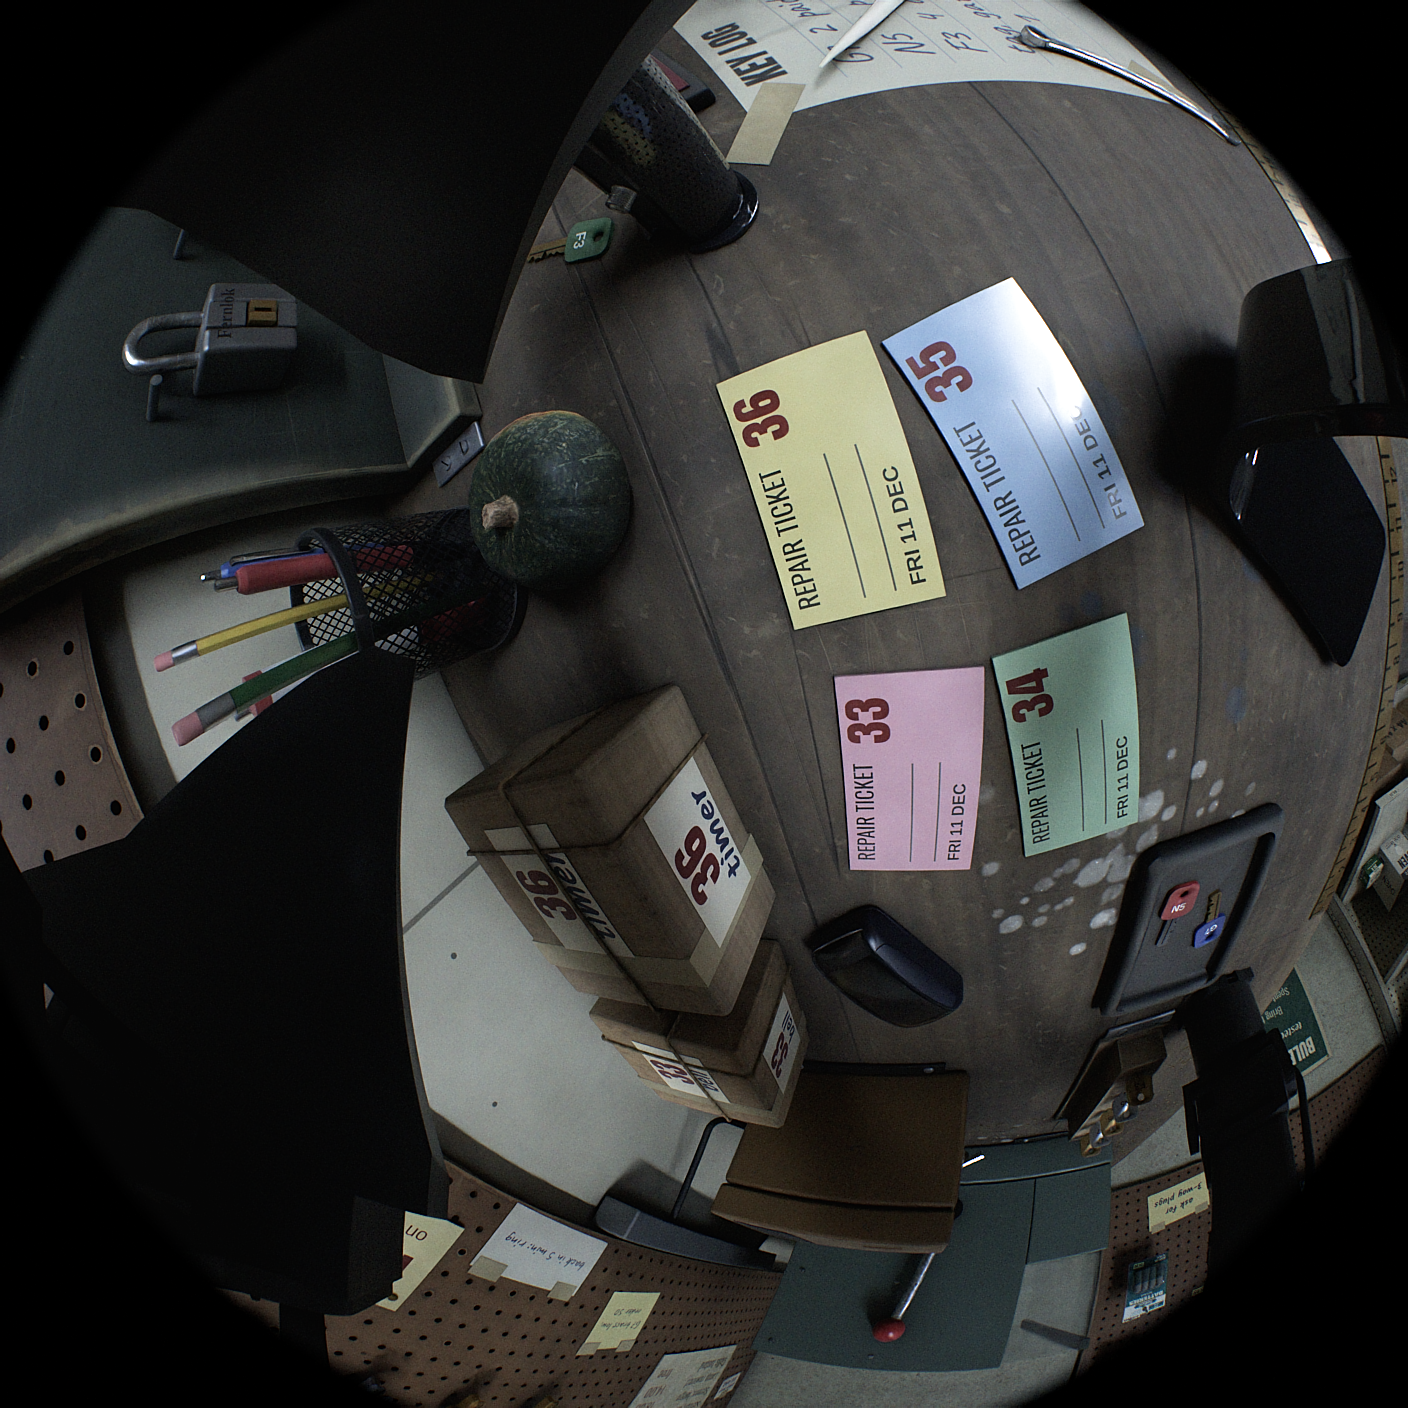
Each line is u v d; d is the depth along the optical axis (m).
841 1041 0.270
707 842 0.185
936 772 0.171
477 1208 0.138
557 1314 0.108
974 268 0.096
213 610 0.140
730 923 0.182
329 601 0.165
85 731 0.059
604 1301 0.145
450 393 0.170
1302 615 0.073
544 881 0.167
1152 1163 0.241
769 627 0.178
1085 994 0.180
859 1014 0.250
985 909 0.187
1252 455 0.064
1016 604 0.139
